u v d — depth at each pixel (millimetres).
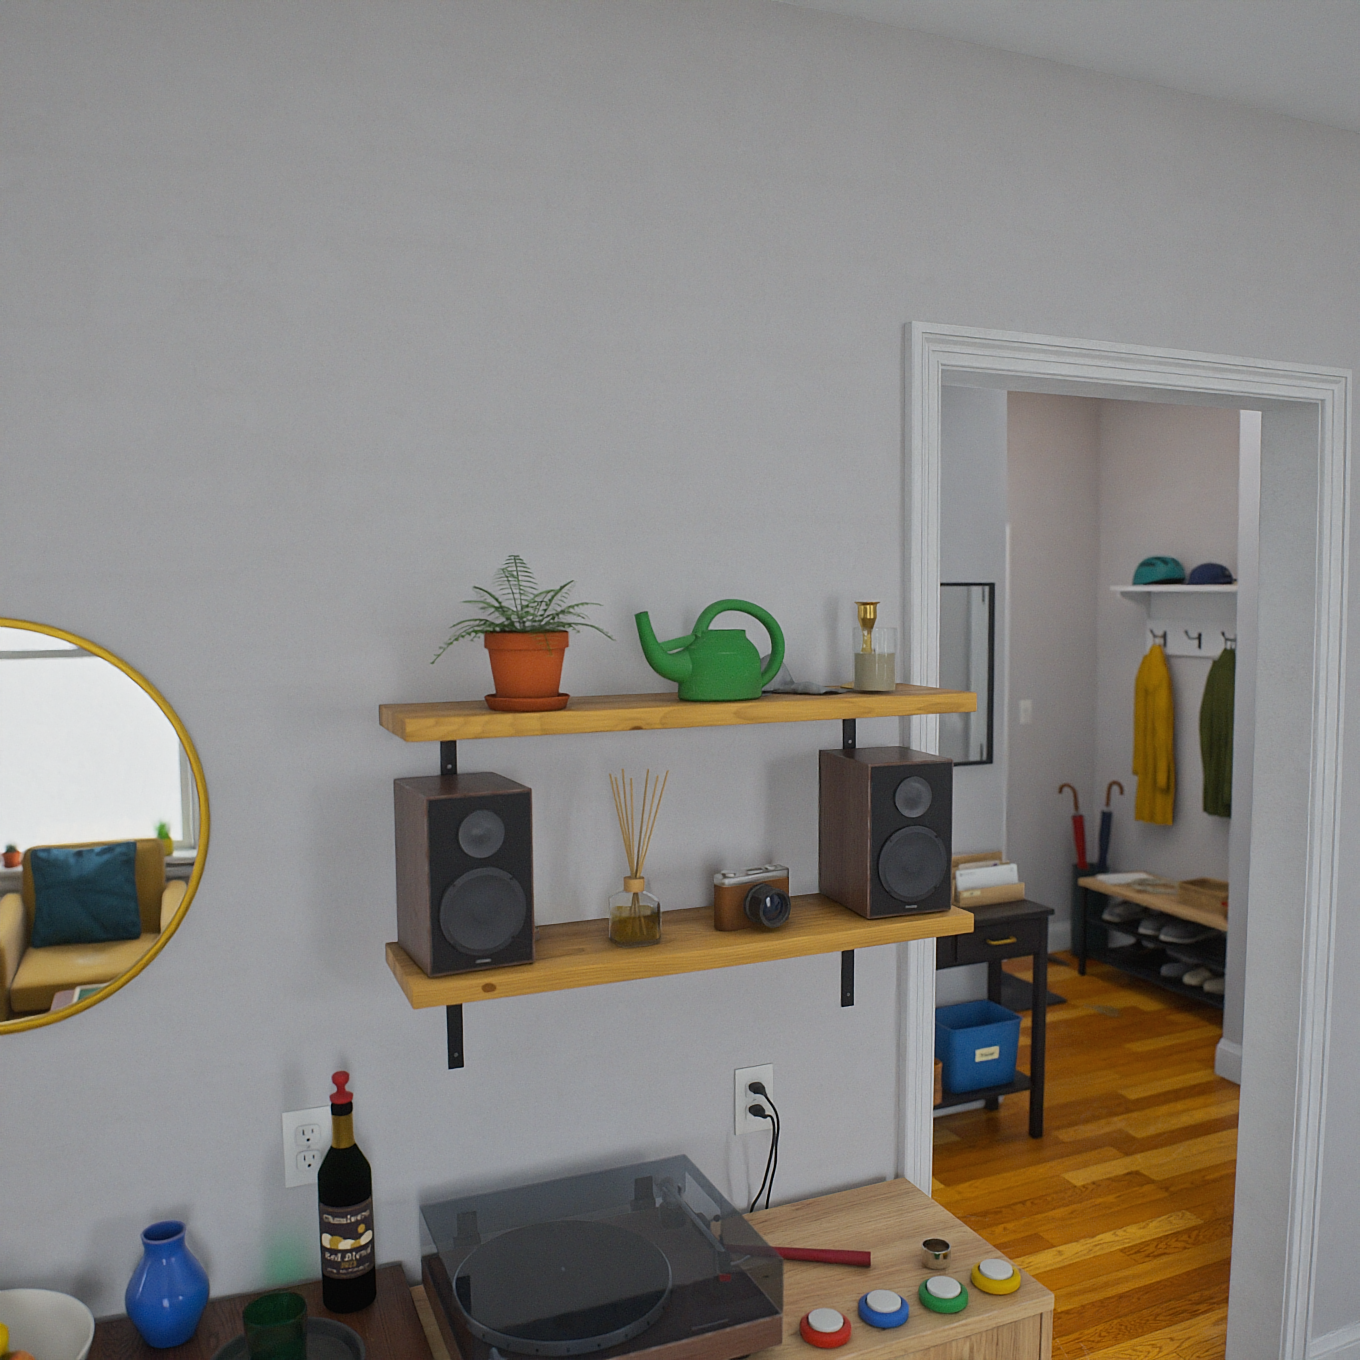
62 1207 1602
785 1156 2040
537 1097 1860
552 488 1811
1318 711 2462
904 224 2020
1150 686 5540
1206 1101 4200
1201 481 5349
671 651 1902
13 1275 1581
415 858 1619
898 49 1996
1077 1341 2848
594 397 1828
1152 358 2220
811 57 1934
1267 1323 2598
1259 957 2610
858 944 1811
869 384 2012
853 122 1971
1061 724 5943
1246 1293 2653
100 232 1550
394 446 1716
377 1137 1766
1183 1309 2965
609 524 1849
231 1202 1689
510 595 1796
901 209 2016
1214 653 5292
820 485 1987
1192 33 2001
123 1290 1638
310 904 1709
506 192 1756
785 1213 1974
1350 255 2441
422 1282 1723
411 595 1739
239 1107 1686
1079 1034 4869
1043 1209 3482
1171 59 2106
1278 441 2524
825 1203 2006
